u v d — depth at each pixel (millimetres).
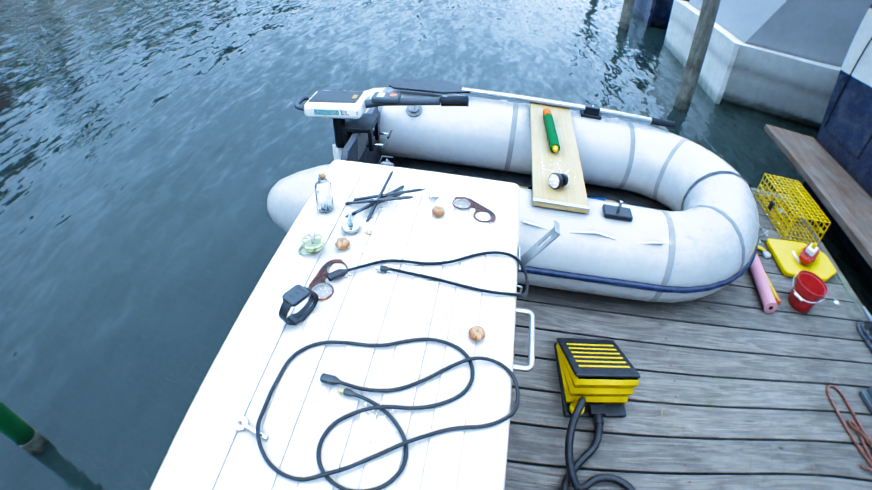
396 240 1035
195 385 1806
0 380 1647
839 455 1181
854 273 2615
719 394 1389
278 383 743
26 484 1343
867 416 1290
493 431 703
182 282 2249
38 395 1626
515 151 2149
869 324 1578
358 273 954
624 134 2090
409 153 2268
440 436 689
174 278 2265
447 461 658
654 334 1592
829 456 1180
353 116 1835
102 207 2680
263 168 3097
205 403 697
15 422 1325
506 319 883
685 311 1684
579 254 1524
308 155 3250
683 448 1241
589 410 1324
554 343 1536
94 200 2733
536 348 1530
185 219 2637
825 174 2797
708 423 1305
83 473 1414
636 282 1531
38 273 2181
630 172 2108
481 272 973
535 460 1223
